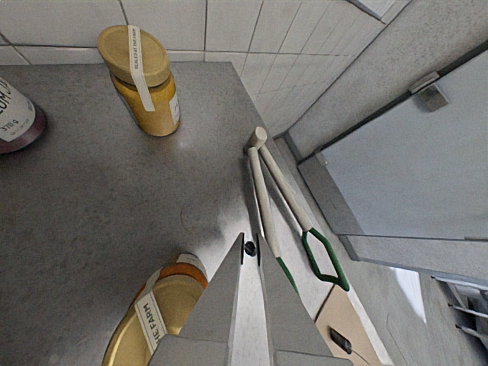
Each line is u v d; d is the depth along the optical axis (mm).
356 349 228
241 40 337
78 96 186
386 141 868
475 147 628
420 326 1552
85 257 142
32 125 147
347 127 1074
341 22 504
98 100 194
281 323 53
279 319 54
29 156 149
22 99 141
